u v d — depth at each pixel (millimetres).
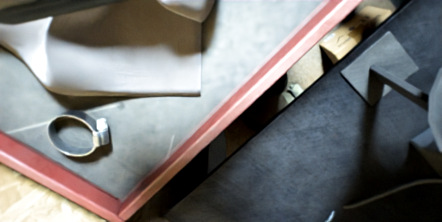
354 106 314
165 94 249
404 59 286
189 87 246
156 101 253
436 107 184
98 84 229
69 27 195
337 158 348
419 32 276
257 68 240
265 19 221
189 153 254
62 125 264
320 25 202
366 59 285
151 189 274
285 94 990
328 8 205
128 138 272
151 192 276
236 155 344
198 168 480
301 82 974
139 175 294
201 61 236
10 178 295
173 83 244
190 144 254
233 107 233
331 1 209
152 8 214
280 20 221
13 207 277
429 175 363
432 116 178
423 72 296
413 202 386
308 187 371
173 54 231
